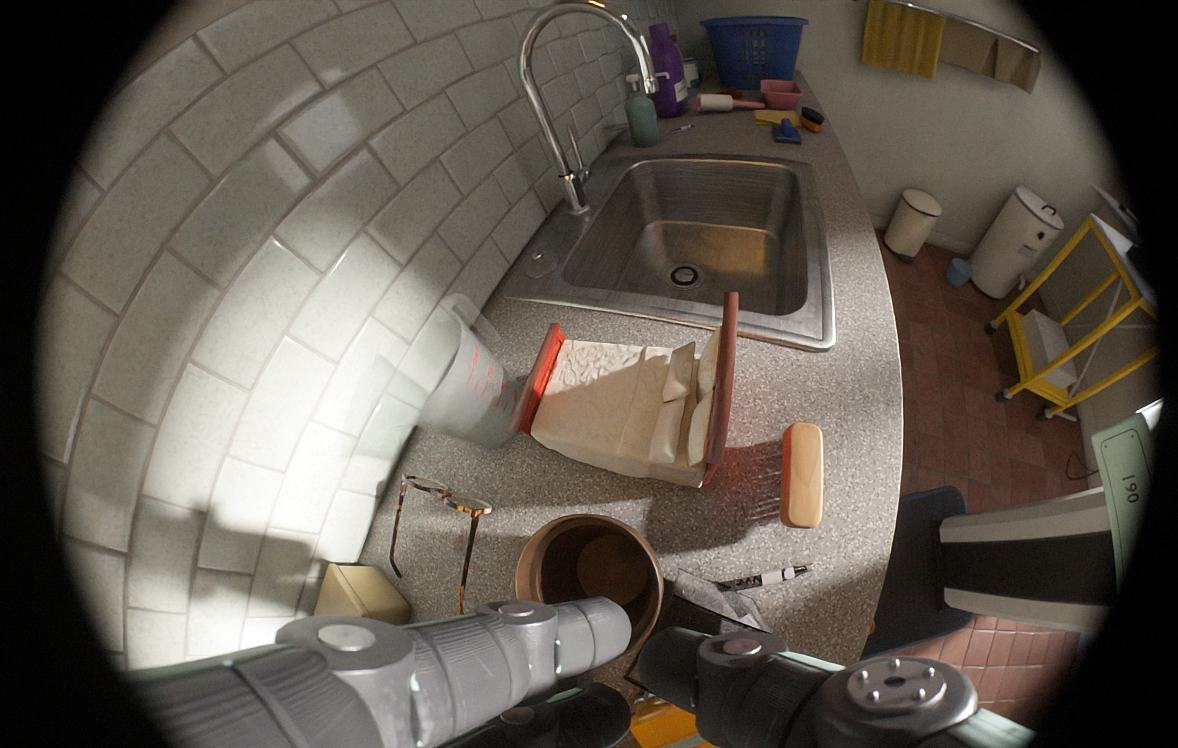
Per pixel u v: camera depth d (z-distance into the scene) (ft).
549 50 1.281
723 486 0.845
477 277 1.474
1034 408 1.851
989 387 2.404
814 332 0.960
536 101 1.139
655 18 2.242
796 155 1.527
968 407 2.489
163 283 0.303
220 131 0.300
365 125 0.707
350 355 0.960
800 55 2.522
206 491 0.468
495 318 1.515
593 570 0.824
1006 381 2.270
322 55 0.436
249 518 0.608
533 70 1.260
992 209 2.288
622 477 0.954
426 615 0.878
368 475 1.107
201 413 0.464
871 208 4.092
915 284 3.576
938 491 1.805
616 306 1.284
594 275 1.830
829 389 0.861
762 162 1.554
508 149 1.363
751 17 2.211
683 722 0.446
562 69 1.443
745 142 1.749
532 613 0.190
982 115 1.370
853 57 2.096
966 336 2.858
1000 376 2.351
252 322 0.594
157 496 0.302
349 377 0.972
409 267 1.108
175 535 0.337
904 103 2.179
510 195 1.495
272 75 0.343
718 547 0.765
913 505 1.875
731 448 0.890
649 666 0.204
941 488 1.802
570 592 0.748
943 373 2.850
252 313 0.588
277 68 0.342
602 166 2.041
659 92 2.101
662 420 0.738
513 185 1.489
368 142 0.751
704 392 0.700
